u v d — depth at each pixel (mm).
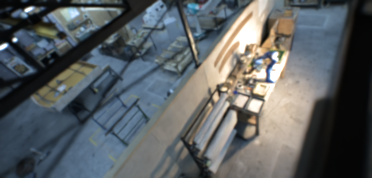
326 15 6054
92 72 5839
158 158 2337
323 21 5884
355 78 512
